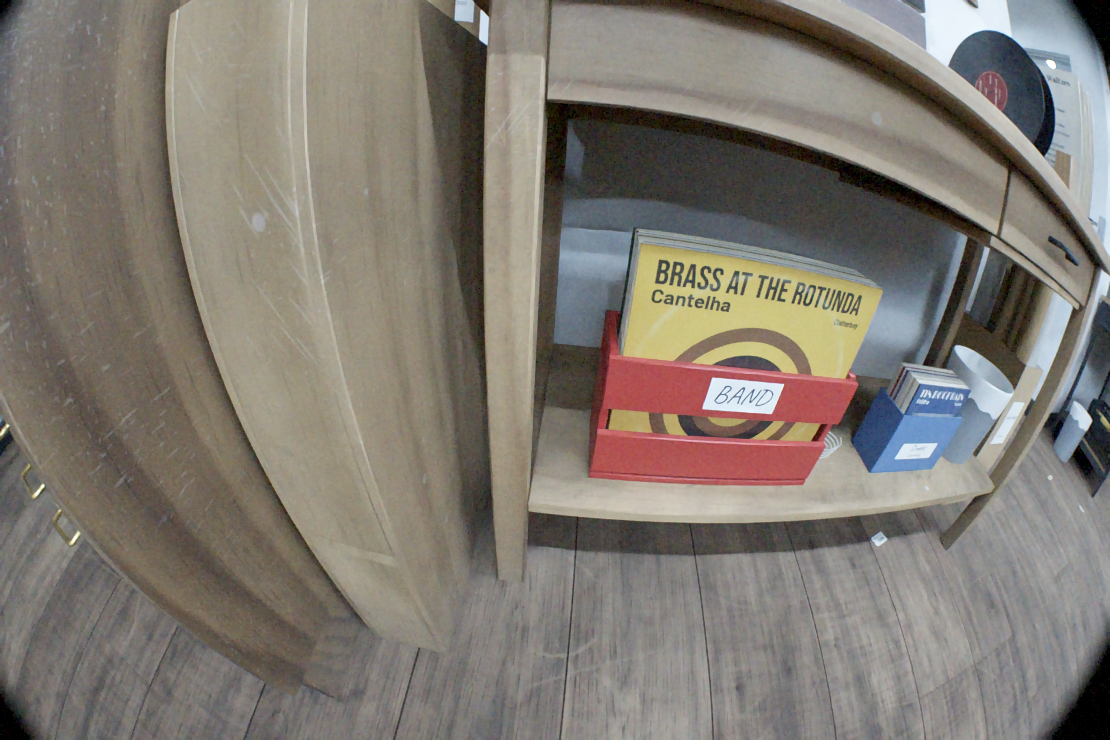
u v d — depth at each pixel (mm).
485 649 503
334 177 180
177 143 147
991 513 578
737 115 251
